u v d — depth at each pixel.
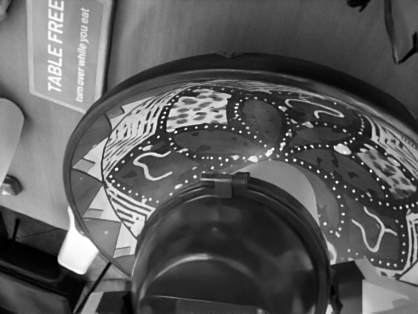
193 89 0.278
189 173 0.398
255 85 0.271
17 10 0.372
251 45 0.344
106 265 2.141
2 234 2.299
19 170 0.550
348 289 0.145
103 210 0.373
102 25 0.350
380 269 0.365
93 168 0.335
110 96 0.255
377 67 0.329
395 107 0.221
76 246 0.524
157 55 0.373
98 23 0.349
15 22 0.382
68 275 2.335
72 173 0.322
